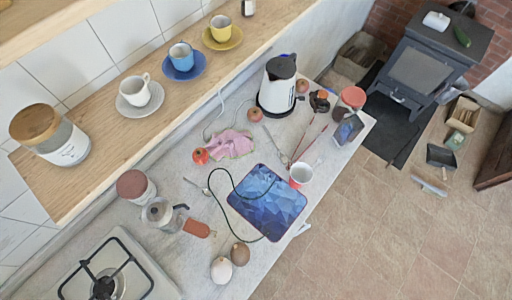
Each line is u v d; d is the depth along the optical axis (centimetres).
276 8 73.5
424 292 151.2
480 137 203.5
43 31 25.7
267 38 67.2
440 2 187.9
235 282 76.4
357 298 150.1
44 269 77.6
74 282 69.6
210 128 102.6
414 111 200.7
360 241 165.6
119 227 77.4
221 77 60.6
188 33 68.2
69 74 51.4
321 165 94.9
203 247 81.2
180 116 55.6
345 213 174.4
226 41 65.4
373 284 153.6
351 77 230.3
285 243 81.8
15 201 58.6
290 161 94.4
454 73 156.2
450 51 149.0
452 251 162.2
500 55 184.1
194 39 67.1
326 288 152.7
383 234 167.7
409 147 198.8
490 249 162.4
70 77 51.9
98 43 52.3
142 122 54.5
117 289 68.9
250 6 67.3
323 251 162.8
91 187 47.5
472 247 163.2
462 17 162.8
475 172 188.8
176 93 58.3
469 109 216.0
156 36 63.1
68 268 77.9
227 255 80.1
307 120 104.5
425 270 157.0
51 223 72.5
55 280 76.2
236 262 74.6
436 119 211.9
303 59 166.2
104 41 53.1
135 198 78.0
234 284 76.1
